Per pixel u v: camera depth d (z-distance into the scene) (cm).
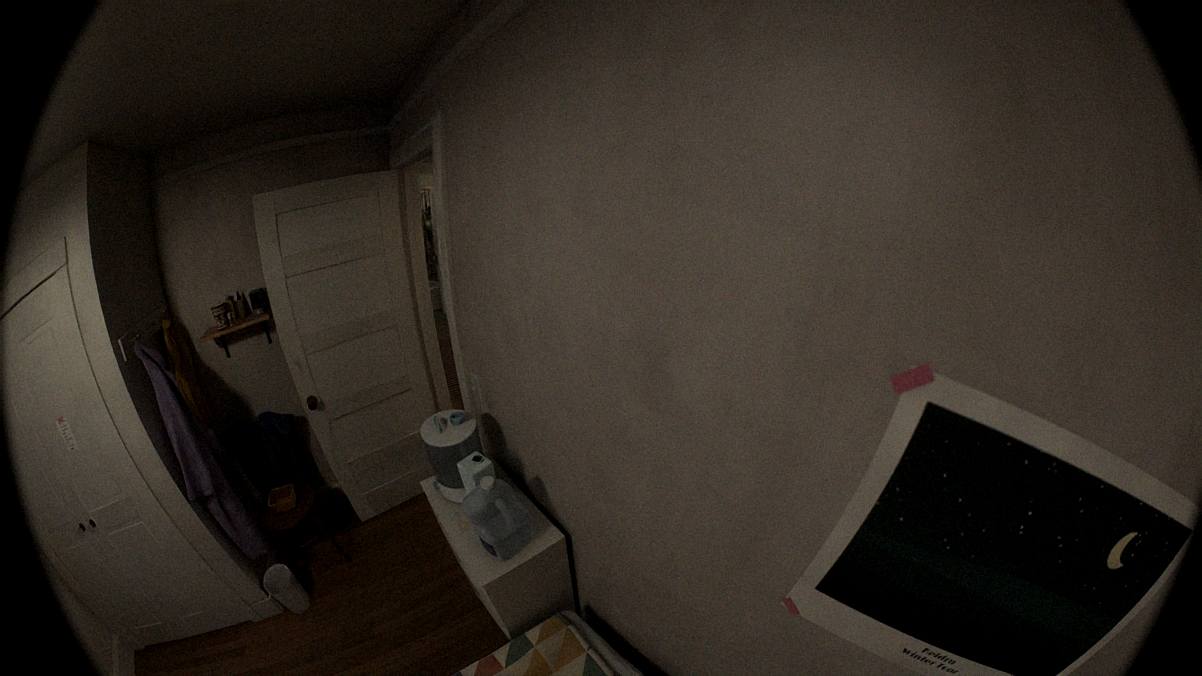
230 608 74.7
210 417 105.2
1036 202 13.2
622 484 69.0
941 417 24.6
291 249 120.1
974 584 20.3
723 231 39.0
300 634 94.1
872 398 30.4
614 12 38.5
